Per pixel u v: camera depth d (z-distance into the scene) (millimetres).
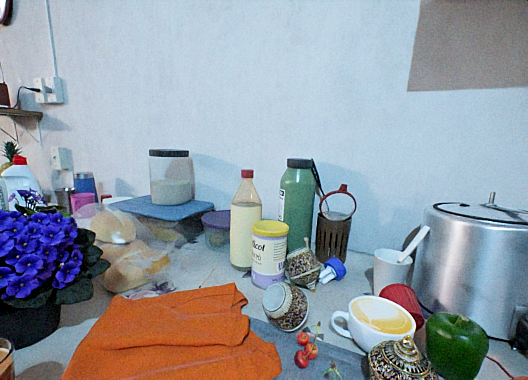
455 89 626
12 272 370
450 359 367
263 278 598
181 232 874
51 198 1506
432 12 617
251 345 431
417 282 569
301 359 387
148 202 936
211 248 818
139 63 1033
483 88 604
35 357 398
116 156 1196
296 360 390
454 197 668
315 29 734
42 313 417
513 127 594
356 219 784
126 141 1149
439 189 678
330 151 779
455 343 361
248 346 426
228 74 875
